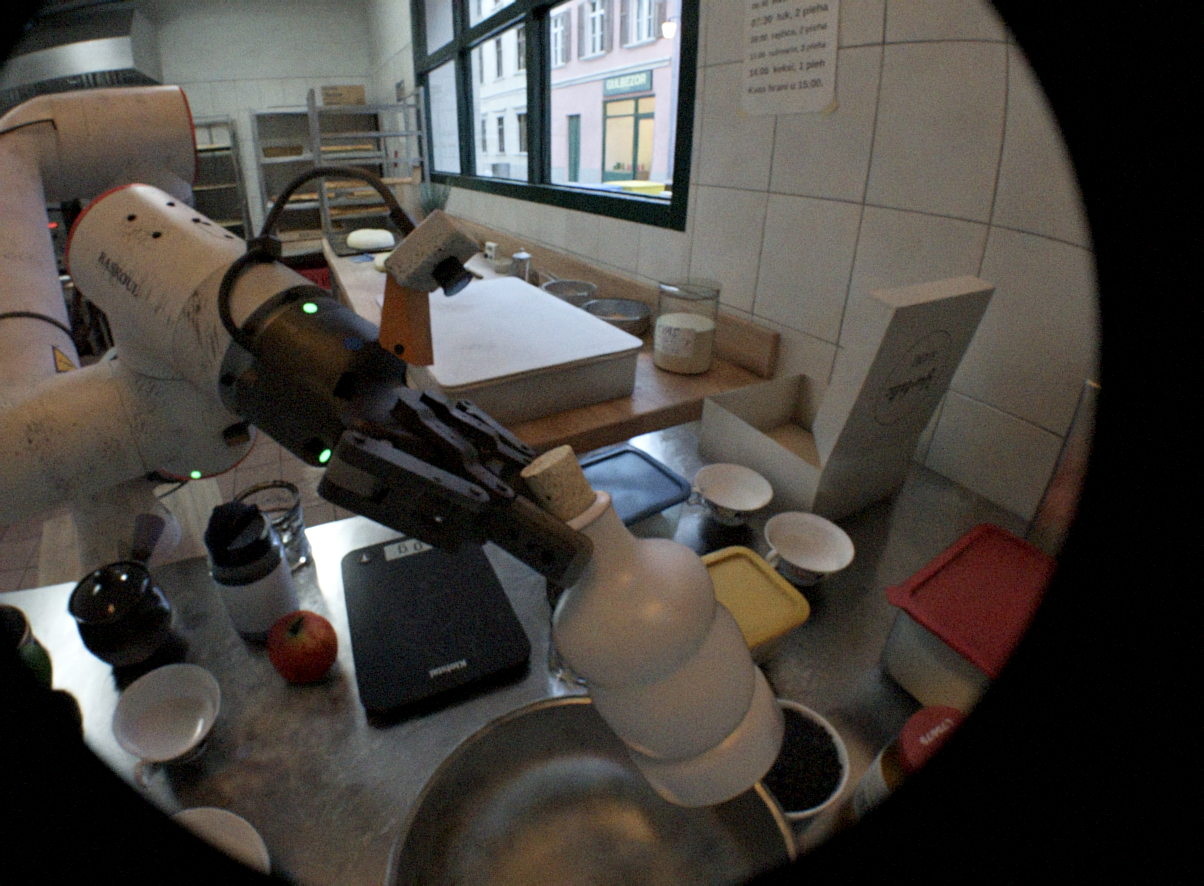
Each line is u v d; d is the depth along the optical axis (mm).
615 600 199
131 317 243
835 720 403
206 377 230
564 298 1434
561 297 1434
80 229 250
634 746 199
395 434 210
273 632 452
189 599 550
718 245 1116
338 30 4272
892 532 622
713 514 675
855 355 530
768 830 270
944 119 649
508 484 251
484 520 194
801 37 828
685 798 192
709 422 786
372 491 181
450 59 2607
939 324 533
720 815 313
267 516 507
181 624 516
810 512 620
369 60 4462
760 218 999
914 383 578
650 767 200
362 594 546
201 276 234
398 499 182
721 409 756
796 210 918
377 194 4499
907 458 678
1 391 257
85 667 447
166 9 3671
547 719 358
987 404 663
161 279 235
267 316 235
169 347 236
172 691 412
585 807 349
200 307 228
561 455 215
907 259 744
